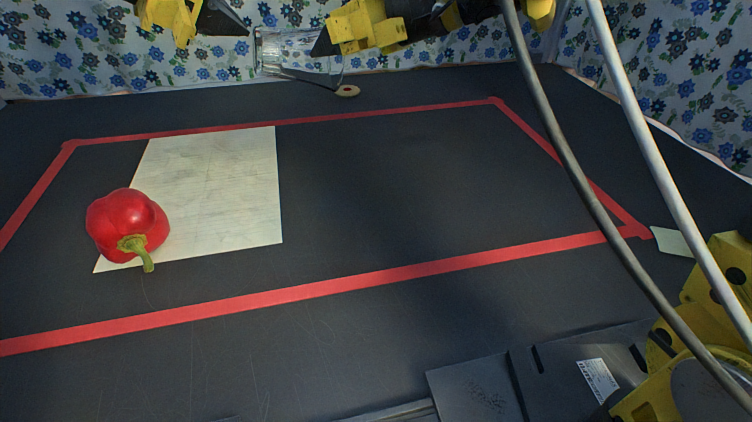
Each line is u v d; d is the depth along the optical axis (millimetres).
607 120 675
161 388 312
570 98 745
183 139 616
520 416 273
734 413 136
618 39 718
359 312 369
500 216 477
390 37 323
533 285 395
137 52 721
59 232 451
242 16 722
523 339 348
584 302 379
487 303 378
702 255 108
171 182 527
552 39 862
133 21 687
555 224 467
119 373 321
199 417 295
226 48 746
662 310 93
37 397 306
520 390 278
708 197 509
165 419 294
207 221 467
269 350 338
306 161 570
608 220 92
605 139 624
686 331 93
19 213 476
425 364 329
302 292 386
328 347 341
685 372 153
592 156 585
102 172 545
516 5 317
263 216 474
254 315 366
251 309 371
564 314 368
